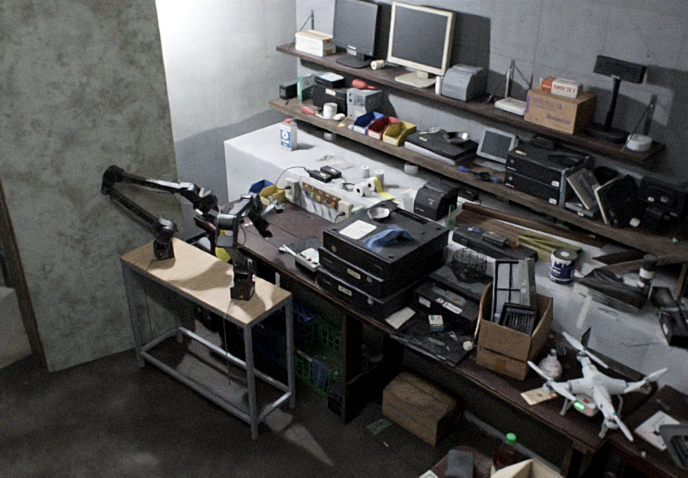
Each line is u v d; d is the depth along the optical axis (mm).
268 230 3574
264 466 3557
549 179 3355
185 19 3986
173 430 3757
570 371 2951
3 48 3264
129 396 3971
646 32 3079
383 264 3132
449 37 3650
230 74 4344
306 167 4182
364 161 4264
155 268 3701
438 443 3691
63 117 3526
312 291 3493
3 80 3322
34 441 3680
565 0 3281
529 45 3488
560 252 3160
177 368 4176
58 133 3549
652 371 2919
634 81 3050
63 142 3580
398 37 3854
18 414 3843
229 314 3370
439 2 3763
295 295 4547
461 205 3797
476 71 3608
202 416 3847
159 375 4122
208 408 3899
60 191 3682
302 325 4206
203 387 4041
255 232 3898
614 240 3502
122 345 4273
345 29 4111
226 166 4575
